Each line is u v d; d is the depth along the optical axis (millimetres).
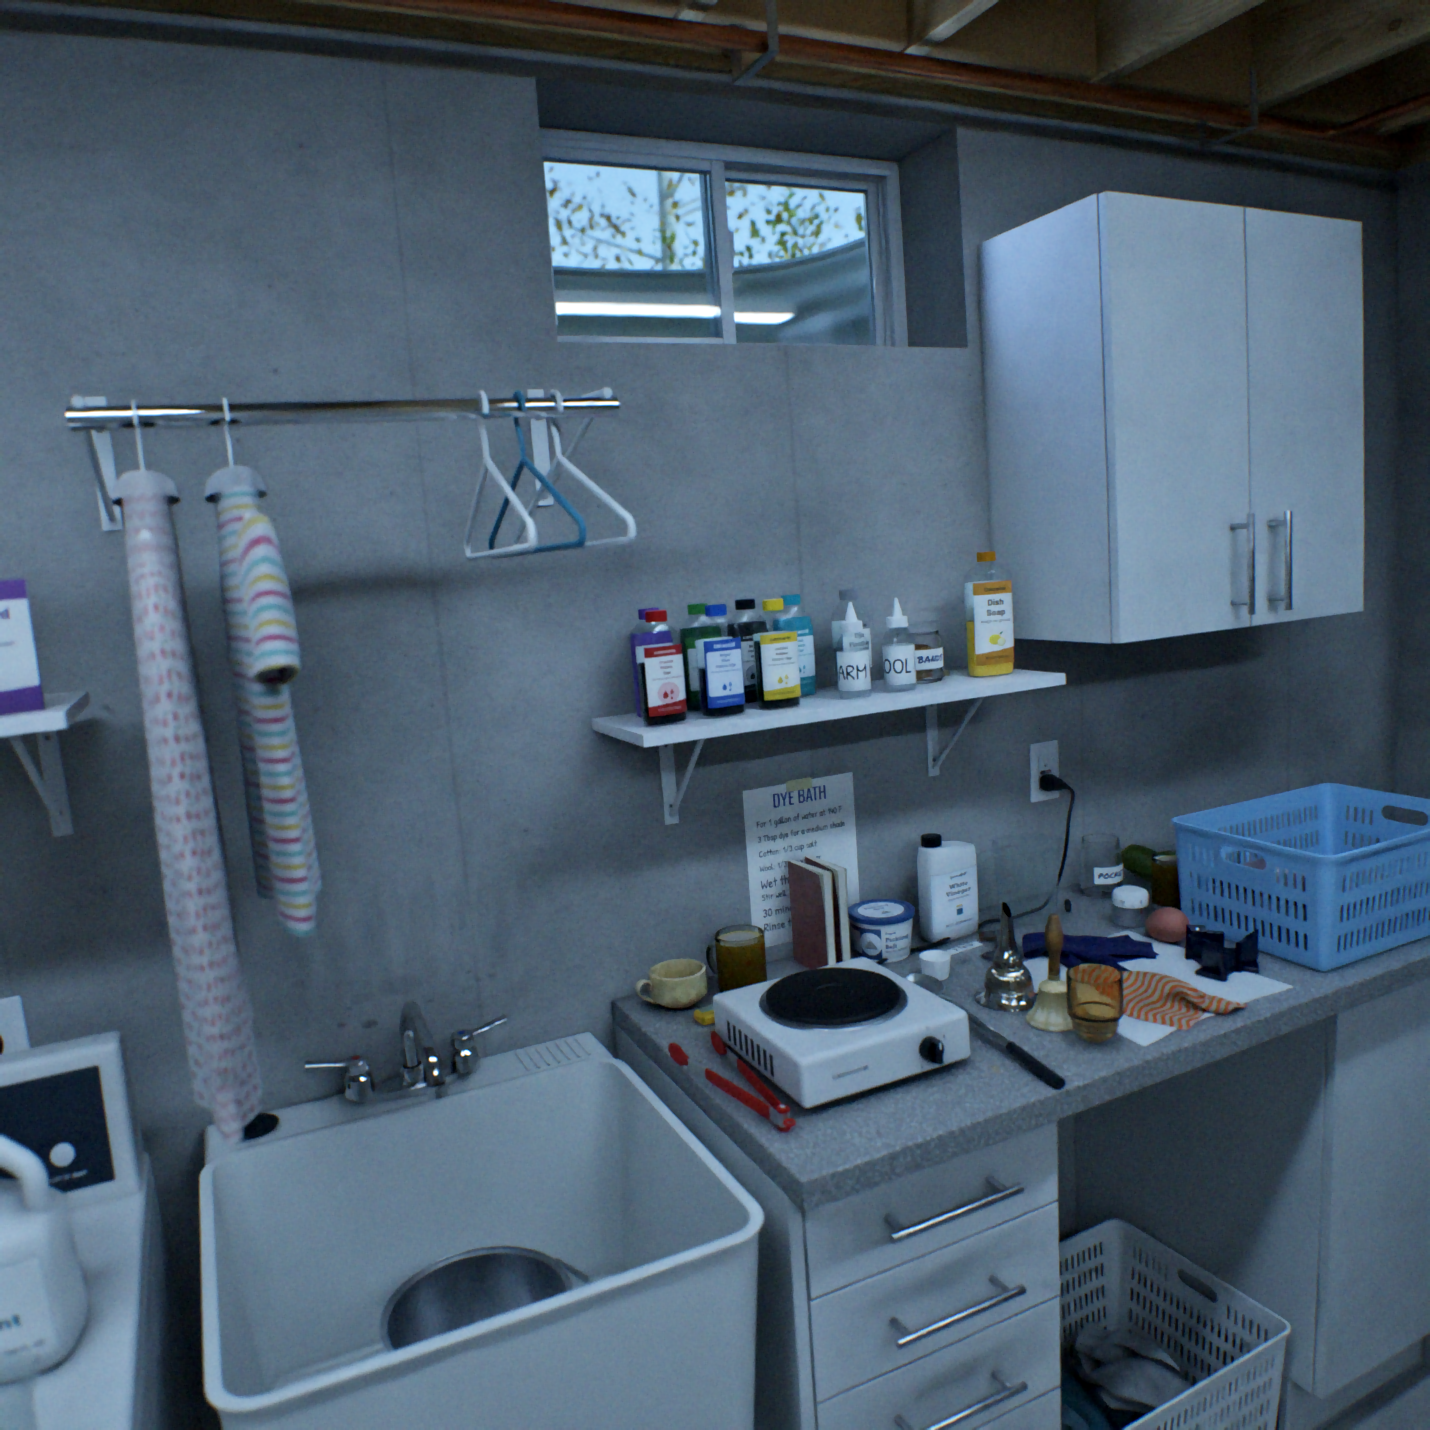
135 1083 1490
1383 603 2520
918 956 1870
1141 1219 2115
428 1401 1066
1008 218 1961
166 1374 1190
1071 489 1810
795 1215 1275
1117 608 1755
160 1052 1501
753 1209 1247
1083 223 1707
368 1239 1523
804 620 1771
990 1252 1413
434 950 1652
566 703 1701
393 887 1616
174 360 1423
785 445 1817
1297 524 1913
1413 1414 1902
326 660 1544
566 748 1709
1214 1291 1964
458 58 1534
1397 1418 1897
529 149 1590
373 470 1545
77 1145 1258
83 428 1126
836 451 1859
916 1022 1433
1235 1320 1926
